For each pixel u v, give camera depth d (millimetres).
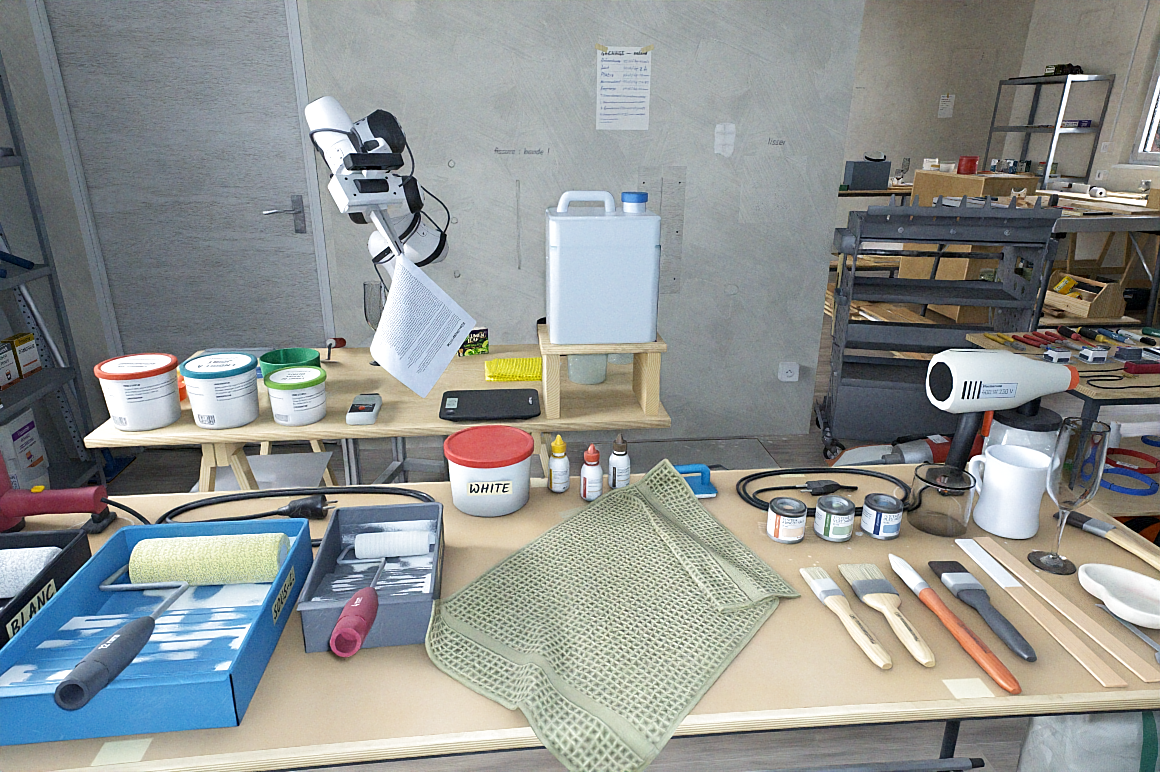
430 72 2840
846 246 2964
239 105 2860
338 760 759
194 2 2736
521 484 1195
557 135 2963
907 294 3084
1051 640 928
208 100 2844
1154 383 1888
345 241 3014
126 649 761
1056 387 1238
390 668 864
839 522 1119
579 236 1505
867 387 3089
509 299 3164
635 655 877
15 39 2698
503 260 3106
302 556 1010
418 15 2773
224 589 1000
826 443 3193
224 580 988
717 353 3347
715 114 3000
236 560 981
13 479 1159
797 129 3054
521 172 2995
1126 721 1394
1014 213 2706
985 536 1152
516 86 2888
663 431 3449
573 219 1494
